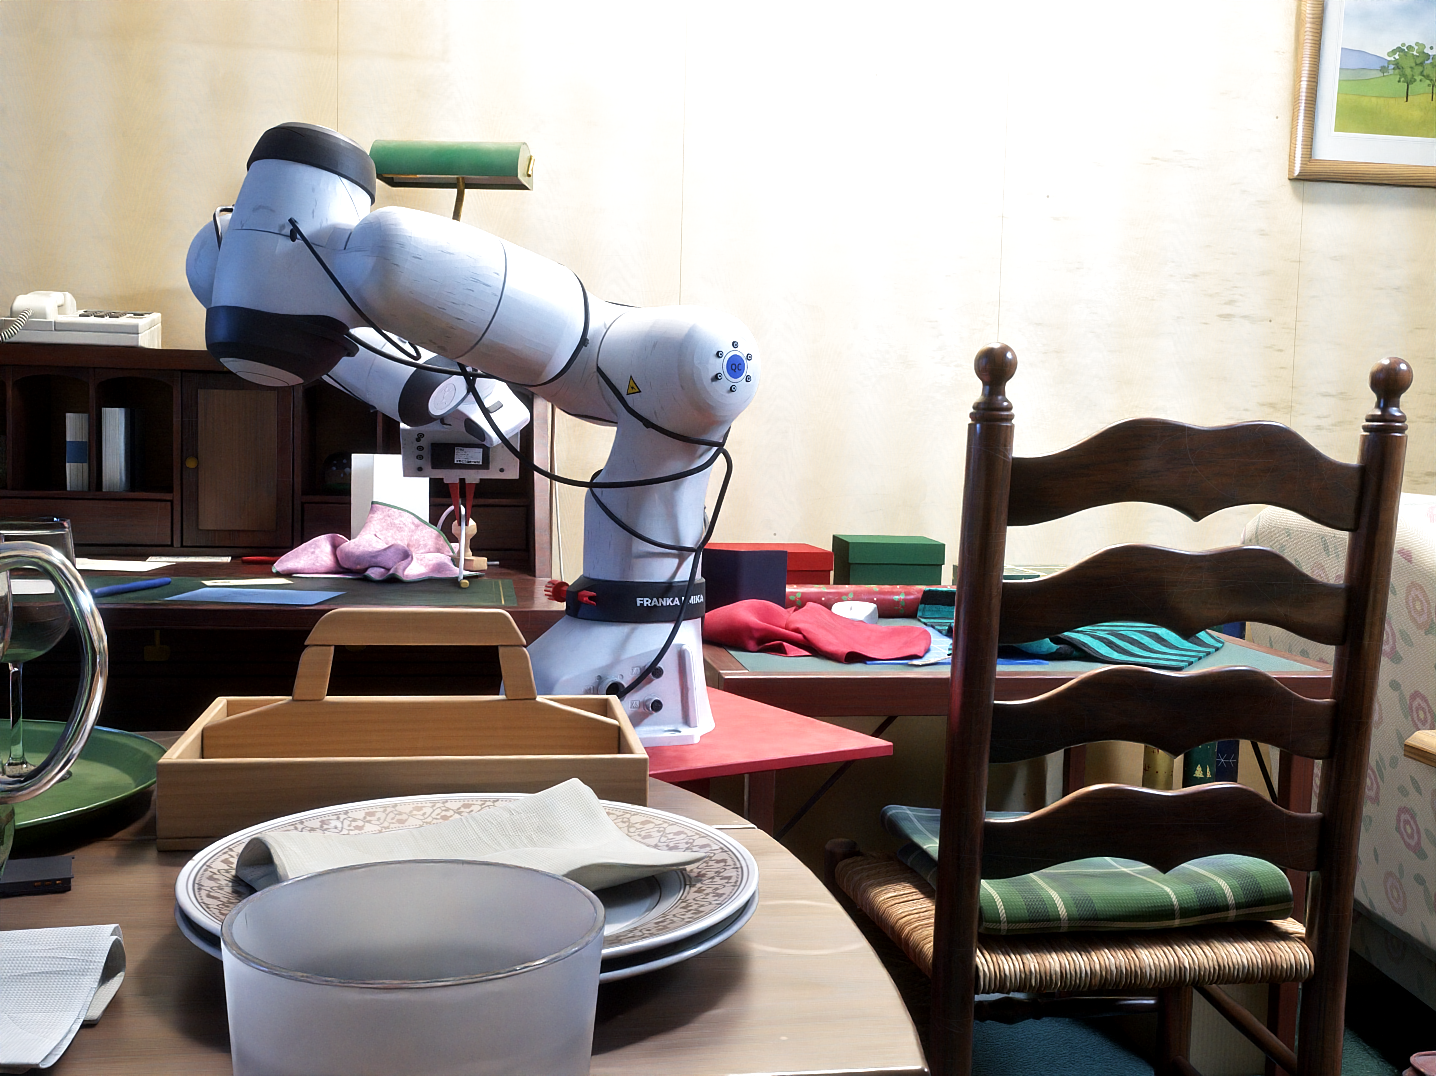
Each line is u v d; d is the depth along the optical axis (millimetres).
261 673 1848
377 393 1590
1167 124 2469
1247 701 1390
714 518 1329
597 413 1367
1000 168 2429
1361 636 1408
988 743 1369
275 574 1848
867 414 2426
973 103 2412
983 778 1372
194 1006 603
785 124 2365
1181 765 2567
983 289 2440
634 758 851
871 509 2440
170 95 2212
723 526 2402
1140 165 2467
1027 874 1507
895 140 2396
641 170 2334
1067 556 2502
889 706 1635
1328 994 1460
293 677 1853
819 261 2392
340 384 1608
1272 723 1403
